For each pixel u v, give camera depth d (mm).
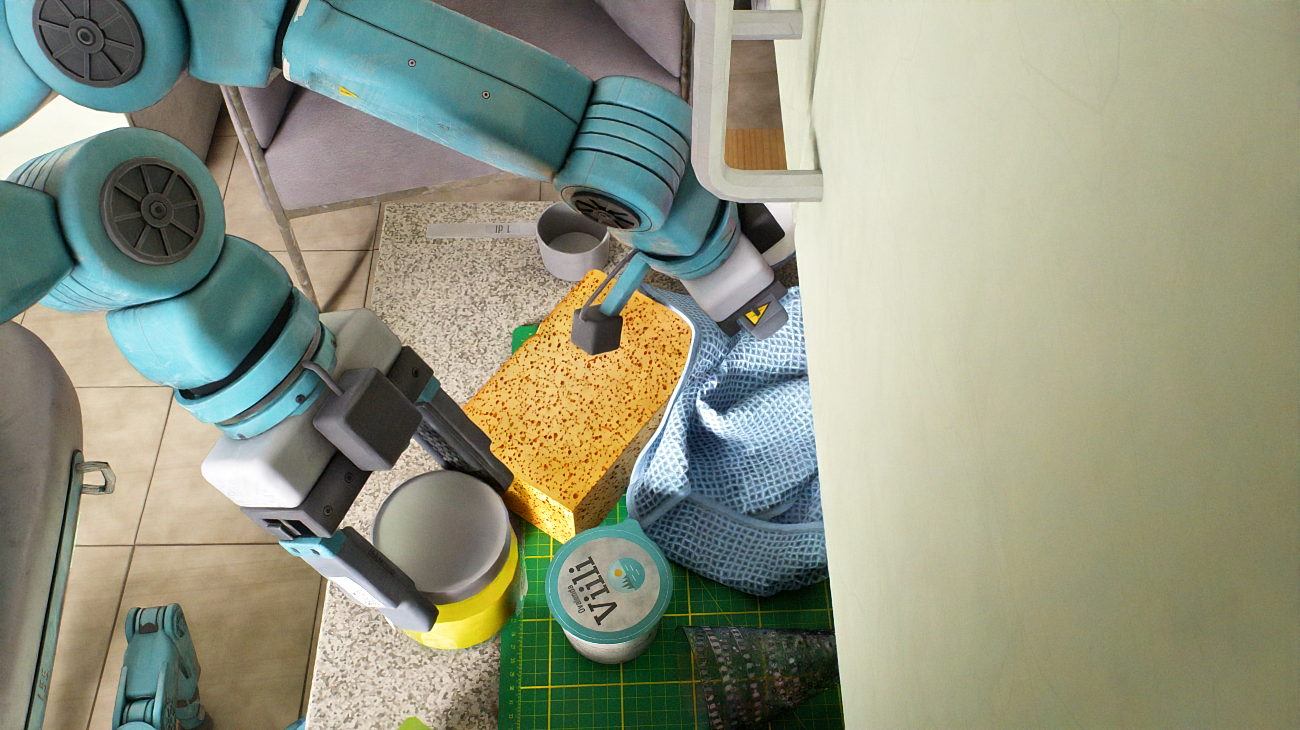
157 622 1594
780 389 938
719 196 364
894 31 256
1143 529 130
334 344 541
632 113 666
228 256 500
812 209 386
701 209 721
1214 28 112
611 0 1888
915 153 237
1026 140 168
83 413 2070
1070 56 150
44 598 833
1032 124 165
